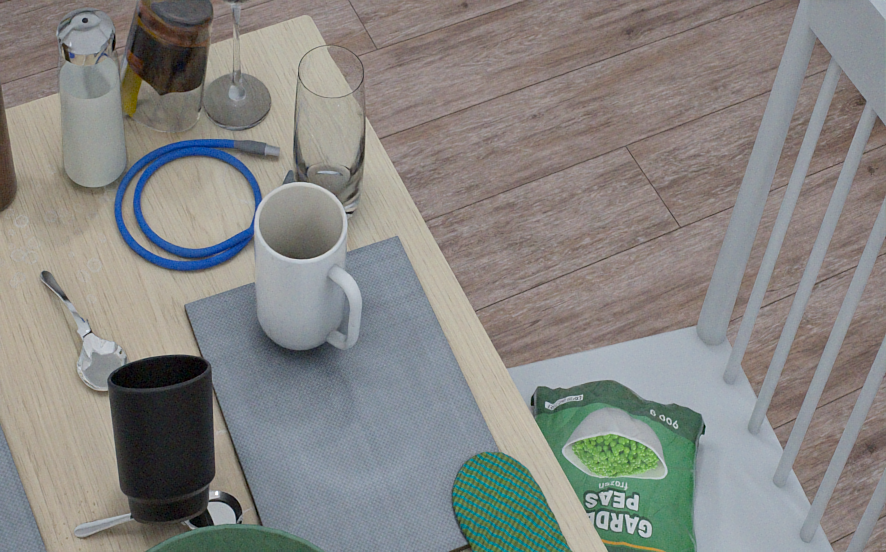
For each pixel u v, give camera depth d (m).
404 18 3.014
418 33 2.991
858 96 2.968
